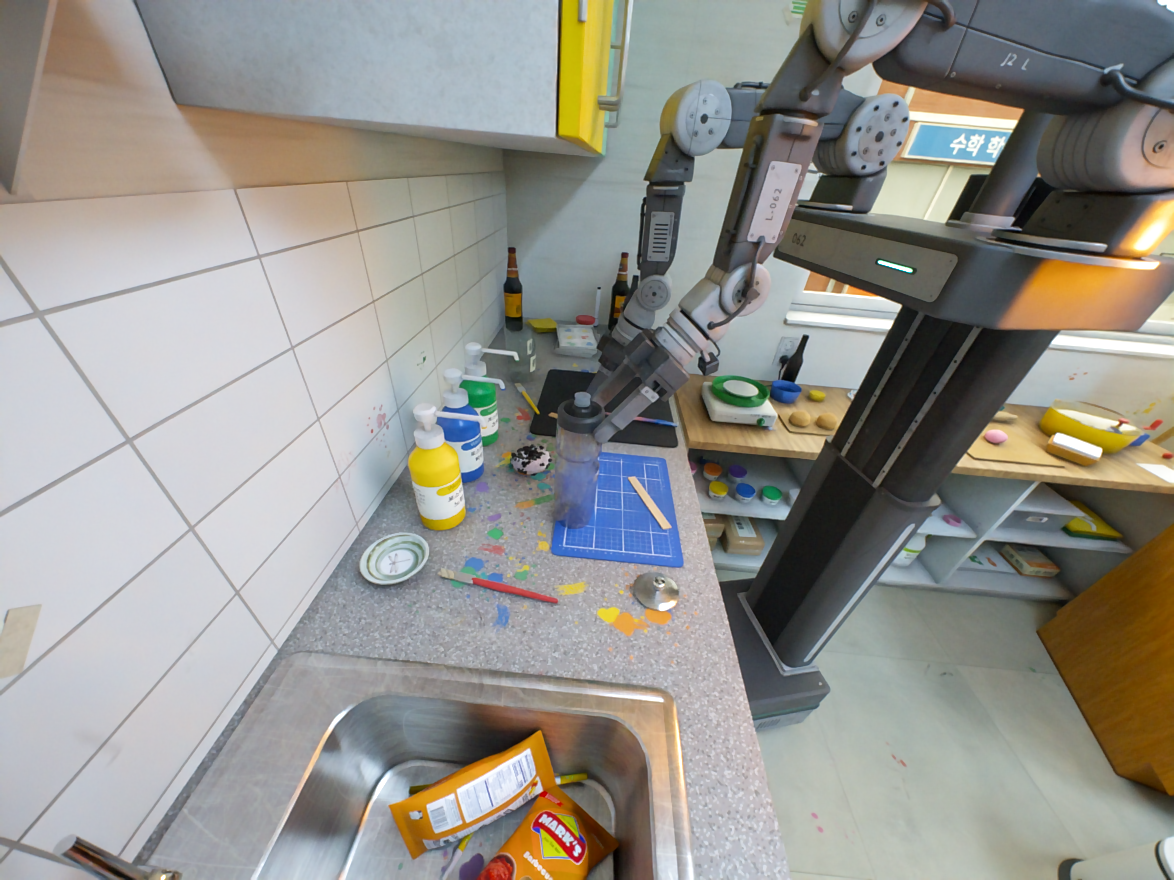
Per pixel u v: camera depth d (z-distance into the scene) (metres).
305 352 0.505
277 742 0.429
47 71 0.262
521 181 1.377
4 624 0.259
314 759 0.421
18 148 0.233
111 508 0.313
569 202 1.403
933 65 0.364
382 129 0.499
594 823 0.515
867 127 0.622
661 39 1.156
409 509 0.720
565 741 0.512
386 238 0.665
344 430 0.601
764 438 1.346
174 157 0.343
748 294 0.490
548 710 0.475
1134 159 0.356
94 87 0.286
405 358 0.772
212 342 0.382
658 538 0.703
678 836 0.390
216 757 0.414
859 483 0.884
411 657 0.512
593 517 0.733
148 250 0.321
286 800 0.392
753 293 0.490
